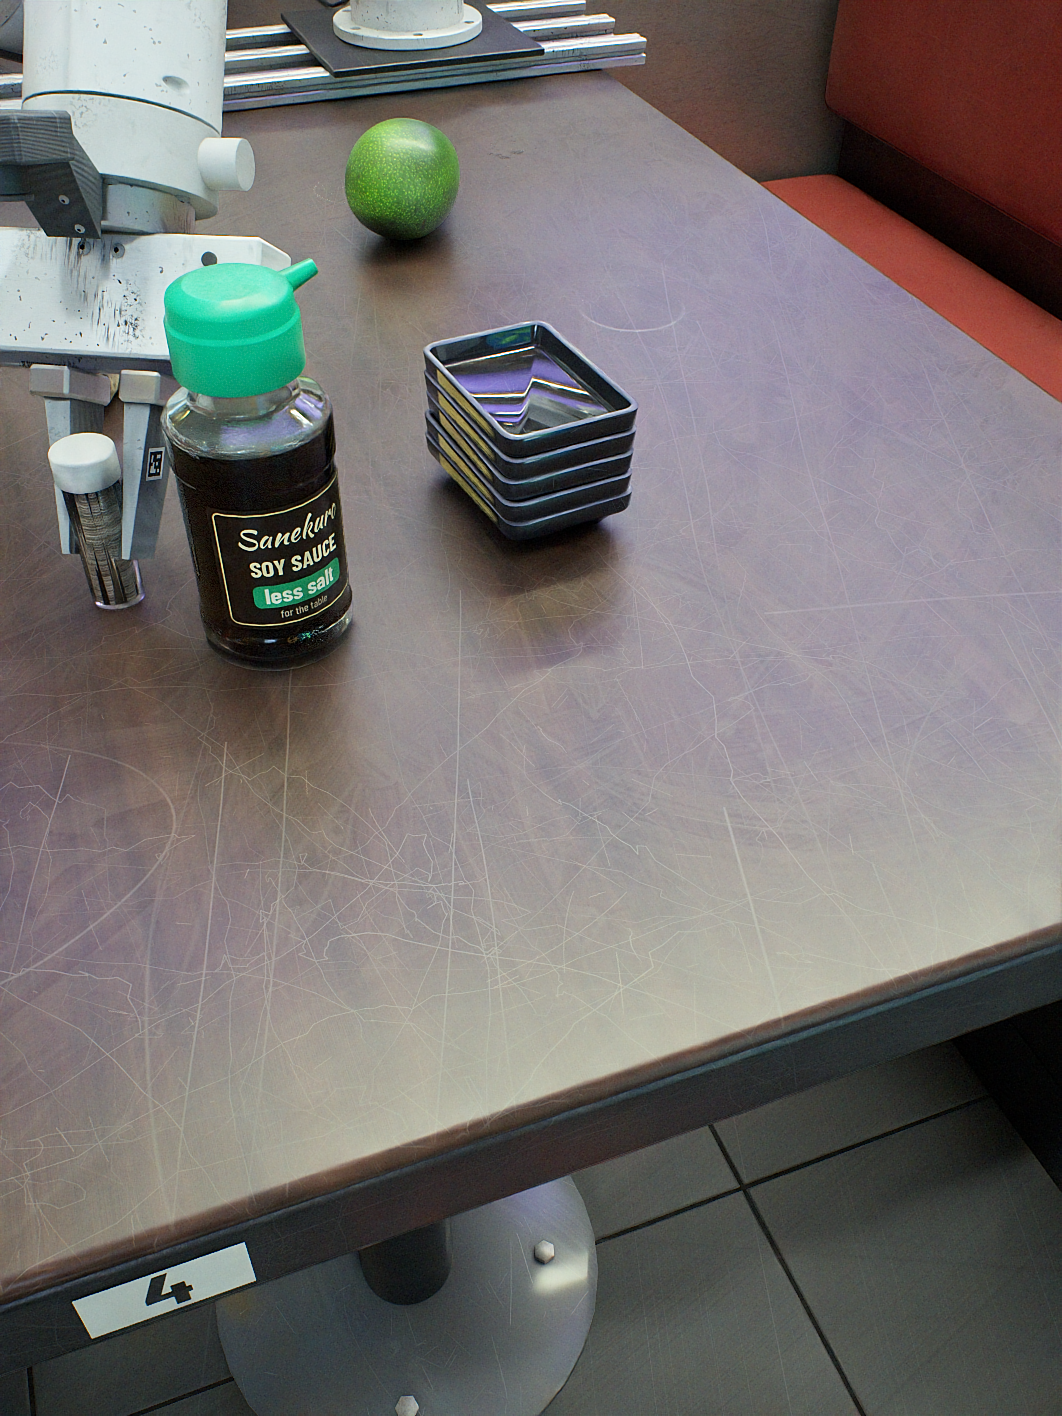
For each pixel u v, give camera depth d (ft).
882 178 5.417
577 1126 1.233
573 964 1.323
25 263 1.646
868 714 1.608
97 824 1.464
